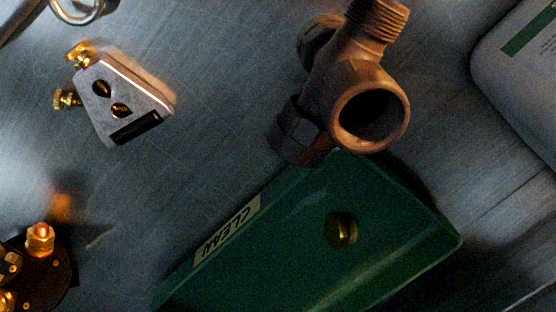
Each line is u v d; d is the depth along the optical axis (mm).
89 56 208
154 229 296
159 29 209
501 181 304
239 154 264
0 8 172
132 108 224
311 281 346
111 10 200
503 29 211
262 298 354
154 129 246
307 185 280
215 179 274
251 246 312
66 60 202
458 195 308
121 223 289
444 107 258
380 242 325
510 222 301
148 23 207
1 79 214
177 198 280
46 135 239
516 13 208
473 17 222
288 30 217
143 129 233
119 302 346
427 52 233
